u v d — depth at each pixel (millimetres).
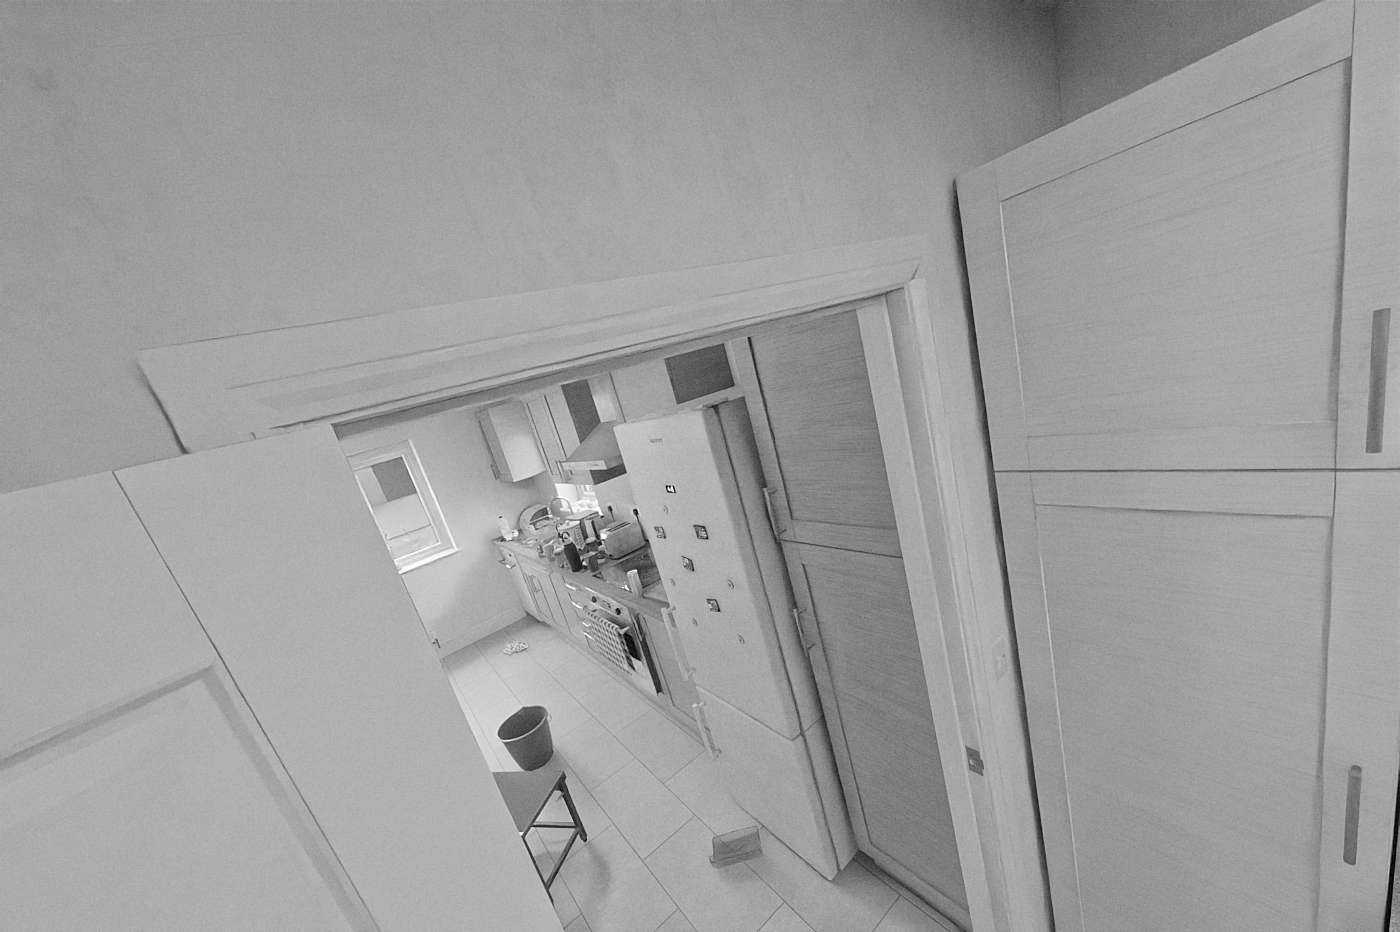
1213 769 914
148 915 304
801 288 700
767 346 1342
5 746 268
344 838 377
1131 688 972
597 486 4122
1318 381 657
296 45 396
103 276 345
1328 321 634
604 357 555
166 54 356
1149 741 982
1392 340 599
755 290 655
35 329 329
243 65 379
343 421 432
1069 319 838
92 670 291
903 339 892
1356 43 548
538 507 5240
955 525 968
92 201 340
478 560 5186
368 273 430
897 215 836
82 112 336
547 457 3825
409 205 444
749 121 652
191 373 361
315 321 411
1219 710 874
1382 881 783
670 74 584
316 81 404
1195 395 753
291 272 401
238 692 337
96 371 345
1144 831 1054
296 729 358
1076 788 1141
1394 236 573
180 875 314
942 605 1032
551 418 3441
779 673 1700
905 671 1381
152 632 309
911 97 842
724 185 635
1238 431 727
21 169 323
